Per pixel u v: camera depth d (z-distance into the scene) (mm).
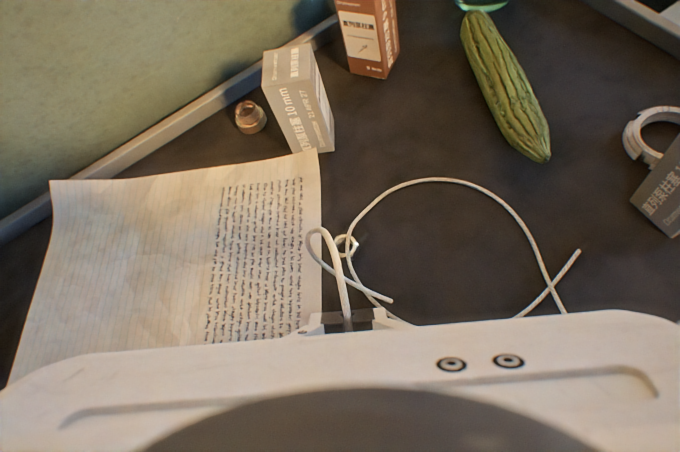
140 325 388
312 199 408
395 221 383
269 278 382
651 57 402
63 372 138
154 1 402
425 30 474
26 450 85
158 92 469
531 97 368
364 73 459
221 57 478
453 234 367
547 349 124
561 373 114
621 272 327
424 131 417
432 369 120
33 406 117
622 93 392
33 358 395
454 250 360
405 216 383
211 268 399
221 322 374
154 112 483
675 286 315
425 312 343
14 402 116
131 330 388
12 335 411
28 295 428
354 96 454
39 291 426
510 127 363
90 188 462
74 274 427
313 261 381
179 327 379
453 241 364
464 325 146
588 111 391
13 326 415
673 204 309
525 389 111
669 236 328
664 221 325
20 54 377
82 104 435
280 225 404
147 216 439
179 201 440
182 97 488
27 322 413
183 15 425
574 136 383
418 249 367
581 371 114
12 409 113
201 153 462
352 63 453
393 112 435
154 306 393
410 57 462
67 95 422
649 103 382
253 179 433
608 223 344
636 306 315
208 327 374
